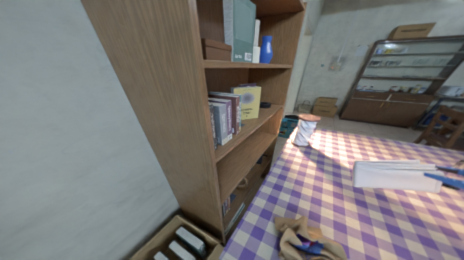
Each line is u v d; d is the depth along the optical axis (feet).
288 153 2.991
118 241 1.823
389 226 1.623
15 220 1.041
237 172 2.404
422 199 1.959
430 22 7.272
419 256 1.366
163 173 2.102
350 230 1.581
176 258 2.222
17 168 0.975
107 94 1.260
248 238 1.503
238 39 1.500
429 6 7.046
